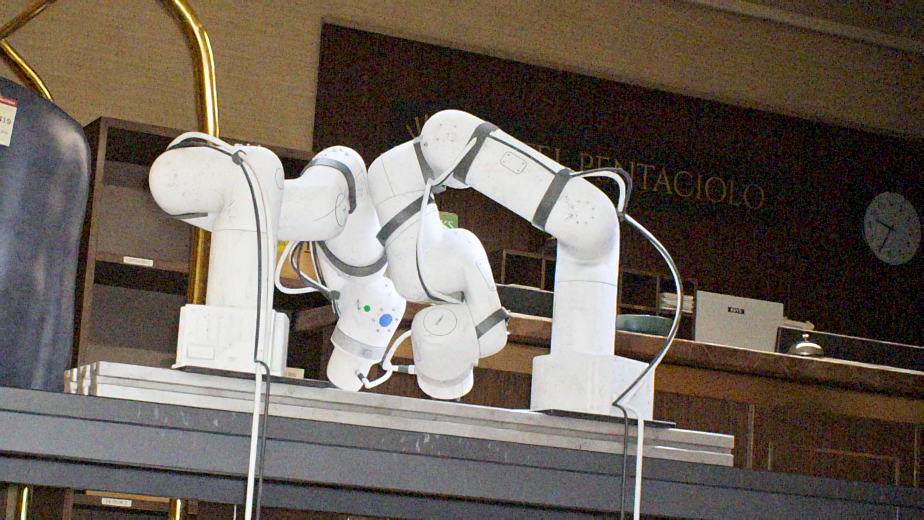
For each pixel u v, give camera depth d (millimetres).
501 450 2359
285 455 2263
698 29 6961
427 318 2525
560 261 2528
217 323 2264
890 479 4188
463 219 6466
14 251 4409
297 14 6325
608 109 6745
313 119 6306
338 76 6338
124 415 2184
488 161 2442
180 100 6127
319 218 2508
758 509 2501
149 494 3013
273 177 2338
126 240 5988
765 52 7070
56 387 4435
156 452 2204
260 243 2201
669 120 6843
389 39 6429
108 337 5931
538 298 4235
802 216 7031
